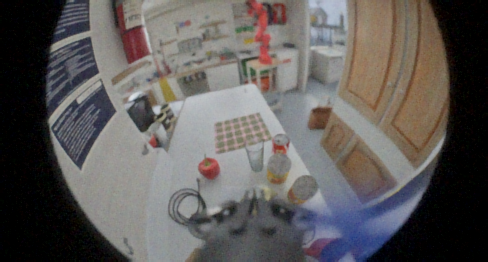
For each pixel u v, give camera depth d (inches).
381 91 18.15
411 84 8.49
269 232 1.98
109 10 6.12
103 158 4.26
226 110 29.24
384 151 16.01
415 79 7.08
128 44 9.86
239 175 15.07
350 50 26.06
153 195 8.41
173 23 69.57
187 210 9.89
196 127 24.83
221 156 18.22
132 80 74.39
